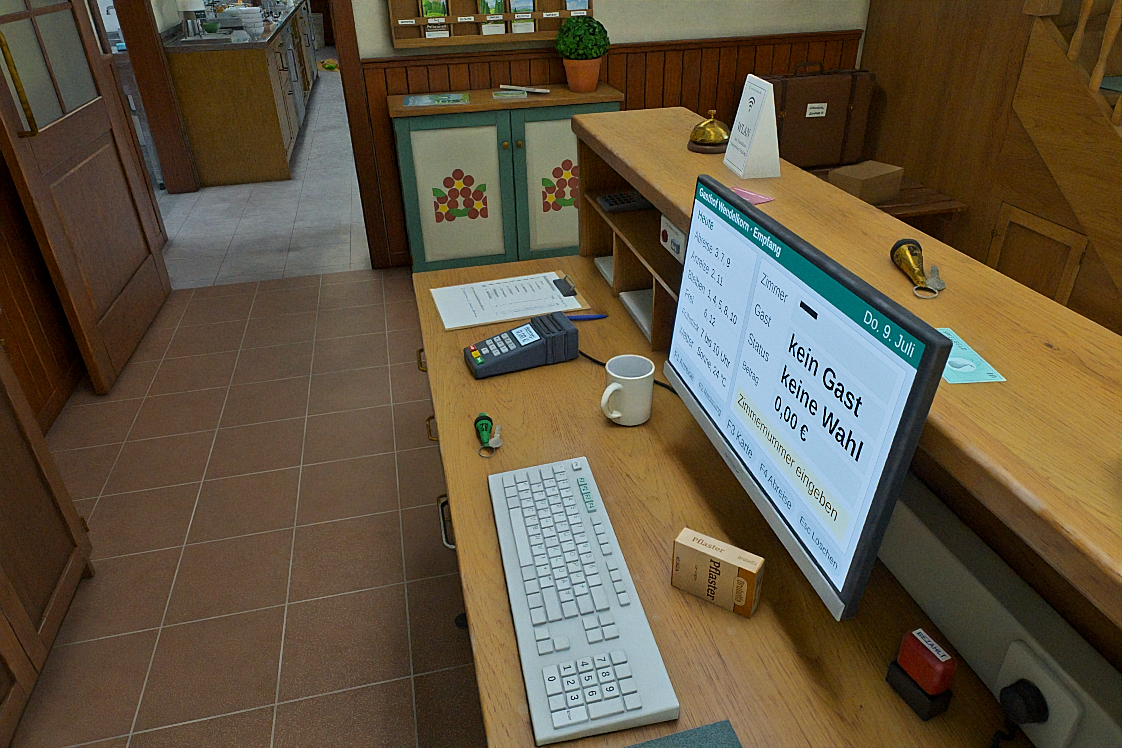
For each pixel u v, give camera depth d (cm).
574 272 182.9
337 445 254.8
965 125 329.4
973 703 79.8
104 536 218.7
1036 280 304.0
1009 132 306.8
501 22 341.3
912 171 366.9
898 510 92.4
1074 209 281.1
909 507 90.9
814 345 76.1
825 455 75.0
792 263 79.4
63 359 285.9
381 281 374.5
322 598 196.0
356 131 353.5
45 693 173.3
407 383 288.8
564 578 94.0
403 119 322.1
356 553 210.0
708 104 385.8
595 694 79.2
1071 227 284.5
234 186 525.4
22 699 160.0
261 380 293.6
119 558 210.7
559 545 99.2
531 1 340.4
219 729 164.2
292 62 627.1
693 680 83.1
